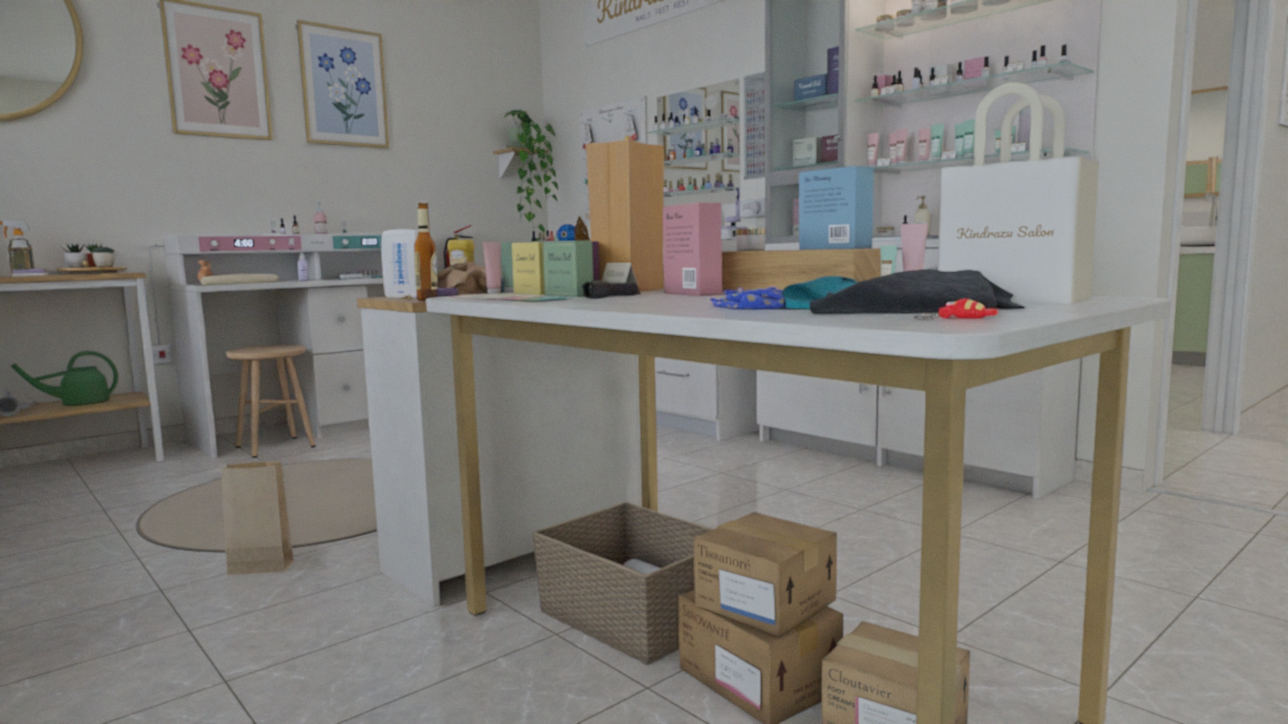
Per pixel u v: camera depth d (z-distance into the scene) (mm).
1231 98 3299
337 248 3921
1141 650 1652
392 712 1491
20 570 2223
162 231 3655
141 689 1591
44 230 3368
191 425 3653
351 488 2918
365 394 3863
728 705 1488
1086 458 2798
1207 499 2584
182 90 3645
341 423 3846
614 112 4433
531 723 1446
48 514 2713
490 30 4665
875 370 998
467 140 4632
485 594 1889
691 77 3996
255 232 3918
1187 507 2518
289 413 3713
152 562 2260
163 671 1659
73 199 3424
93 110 3442
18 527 2586
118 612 1943
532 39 4858
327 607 1943
